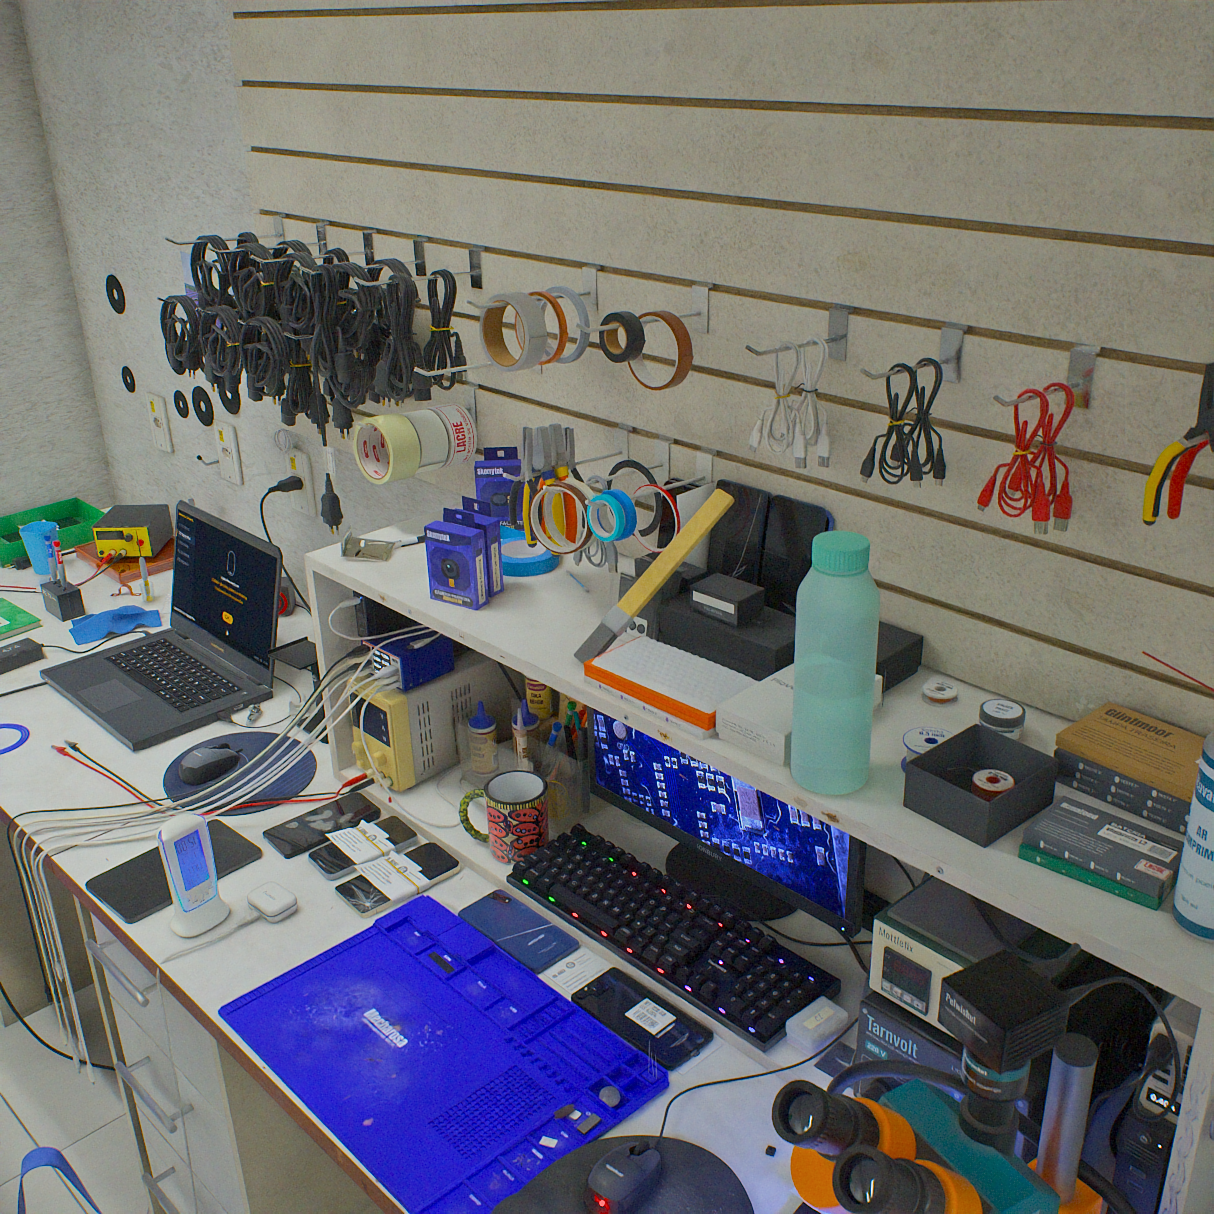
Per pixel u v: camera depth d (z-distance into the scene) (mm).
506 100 1679
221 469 2630
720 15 1397
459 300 1879
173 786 1971
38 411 2928
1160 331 1160
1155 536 1223
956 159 1250
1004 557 1349
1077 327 1215
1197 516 1187
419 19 1753
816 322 1431
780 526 1530
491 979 1562
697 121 1464
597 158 1594
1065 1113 1033
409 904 1684
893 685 1434
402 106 1837
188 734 2118
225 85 2191
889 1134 934
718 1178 1285
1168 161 1110
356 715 1914
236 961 1609
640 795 1712
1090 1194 1081
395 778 1888
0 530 2928
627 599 1506
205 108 2261
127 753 2069
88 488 3060
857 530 1479
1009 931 1228
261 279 1980
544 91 1624
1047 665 1352
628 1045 1446
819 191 1375
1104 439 1229
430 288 1803
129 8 2344
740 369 1532
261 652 2217
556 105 1616
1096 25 1118
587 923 1606
